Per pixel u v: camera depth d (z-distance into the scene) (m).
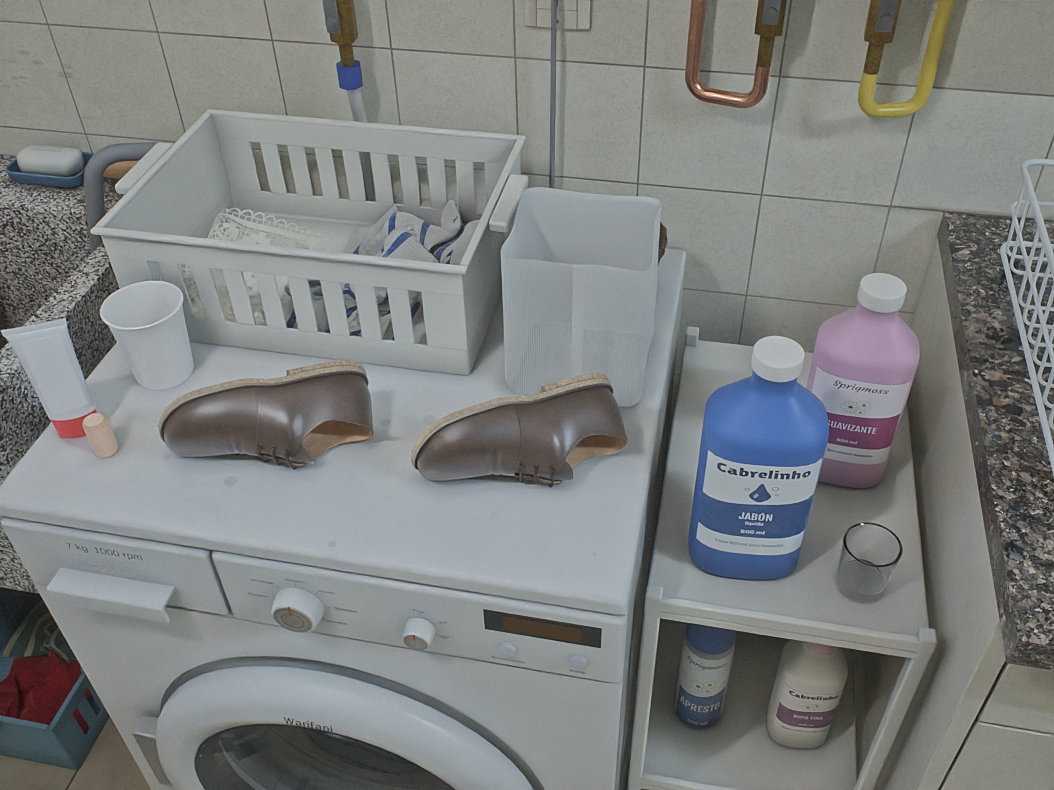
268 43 1.212
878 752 1.039
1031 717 0.862
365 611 0.916
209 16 1.204
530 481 0.936
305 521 0.904
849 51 1.078
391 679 0.994
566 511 0.907
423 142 1.169
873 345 0.952
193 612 0.987
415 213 1.238
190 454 0.943
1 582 1.201
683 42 1.108
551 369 1.053
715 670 1.144
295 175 1.237
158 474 0.950
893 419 0.999
